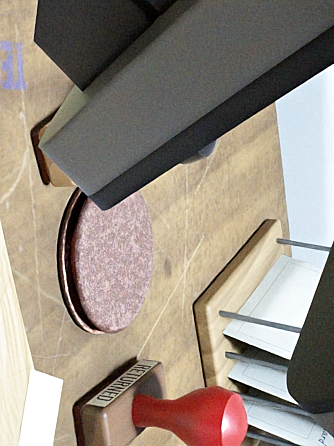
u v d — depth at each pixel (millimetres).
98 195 57
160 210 423
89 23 51
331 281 73
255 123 538
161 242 425
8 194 314
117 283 362
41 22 53
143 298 383
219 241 488
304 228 761
